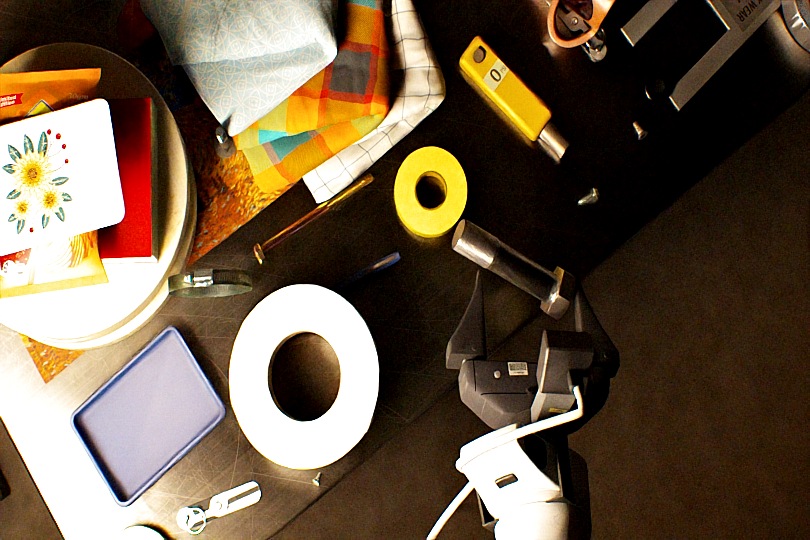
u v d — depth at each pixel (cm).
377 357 166.8
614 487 257.1
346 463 171.8
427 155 173.0
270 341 167.0
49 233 154.1
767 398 258.5
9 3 176.4
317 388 172.5
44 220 154.4
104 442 171.5
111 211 154.2
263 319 167.0
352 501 256.8
